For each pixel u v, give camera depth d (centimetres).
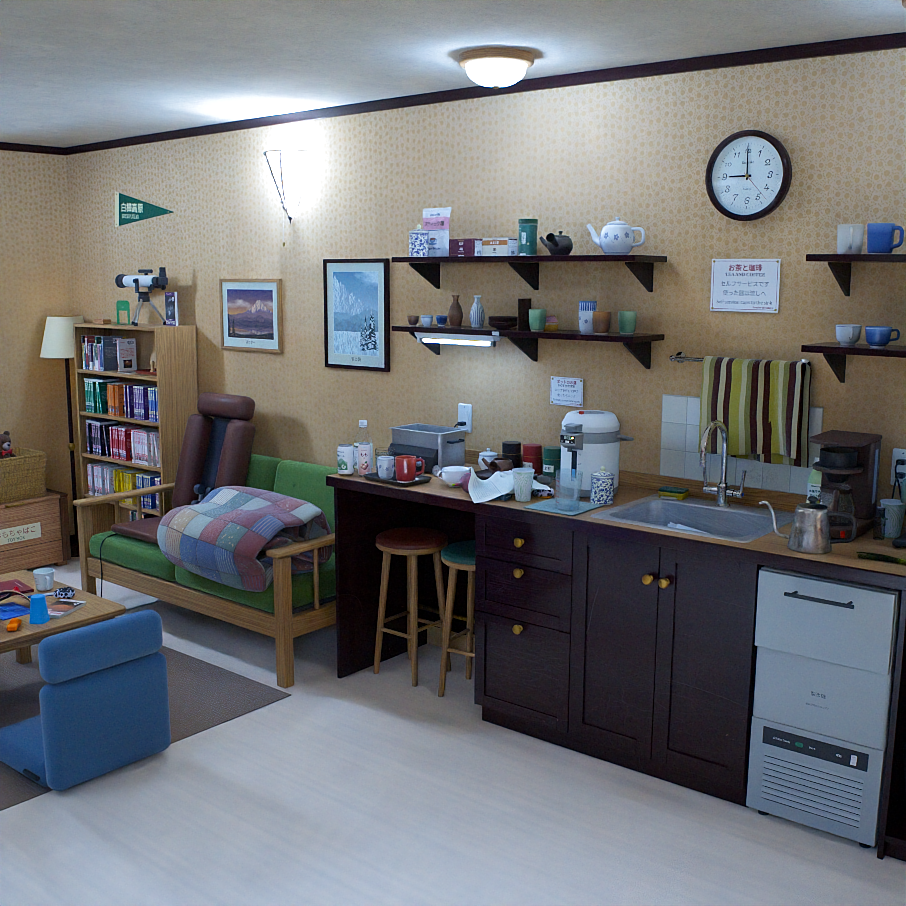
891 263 325.1
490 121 415.2
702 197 362.6
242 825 313.7
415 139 440.7
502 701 376.9
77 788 334.8
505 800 330.4
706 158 359.8
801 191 340.3
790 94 338.2
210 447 522.9
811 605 296.7
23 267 598.1
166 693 355.5
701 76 356.9
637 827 313.7
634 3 285.7
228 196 521.7
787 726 308.1
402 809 324.5
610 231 366.8
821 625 295.5
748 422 352.4
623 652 342.3
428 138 436.2
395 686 423.1
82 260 612.5
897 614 284.6
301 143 484.2
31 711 393.3
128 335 589.1
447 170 432.1
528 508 356.5
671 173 368.8
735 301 359.2
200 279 543.9
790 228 344.3
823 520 299.1
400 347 461.0
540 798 331.7
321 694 414.4
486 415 435.5
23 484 571.3
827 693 298.8
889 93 318.5
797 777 307.8
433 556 430.9
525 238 394.4
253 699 407.9
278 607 415.0
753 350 358.1
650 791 336.1
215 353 543.6
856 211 329.9
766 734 312.4
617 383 393.9
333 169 473.3
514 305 419.4
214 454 520.1
